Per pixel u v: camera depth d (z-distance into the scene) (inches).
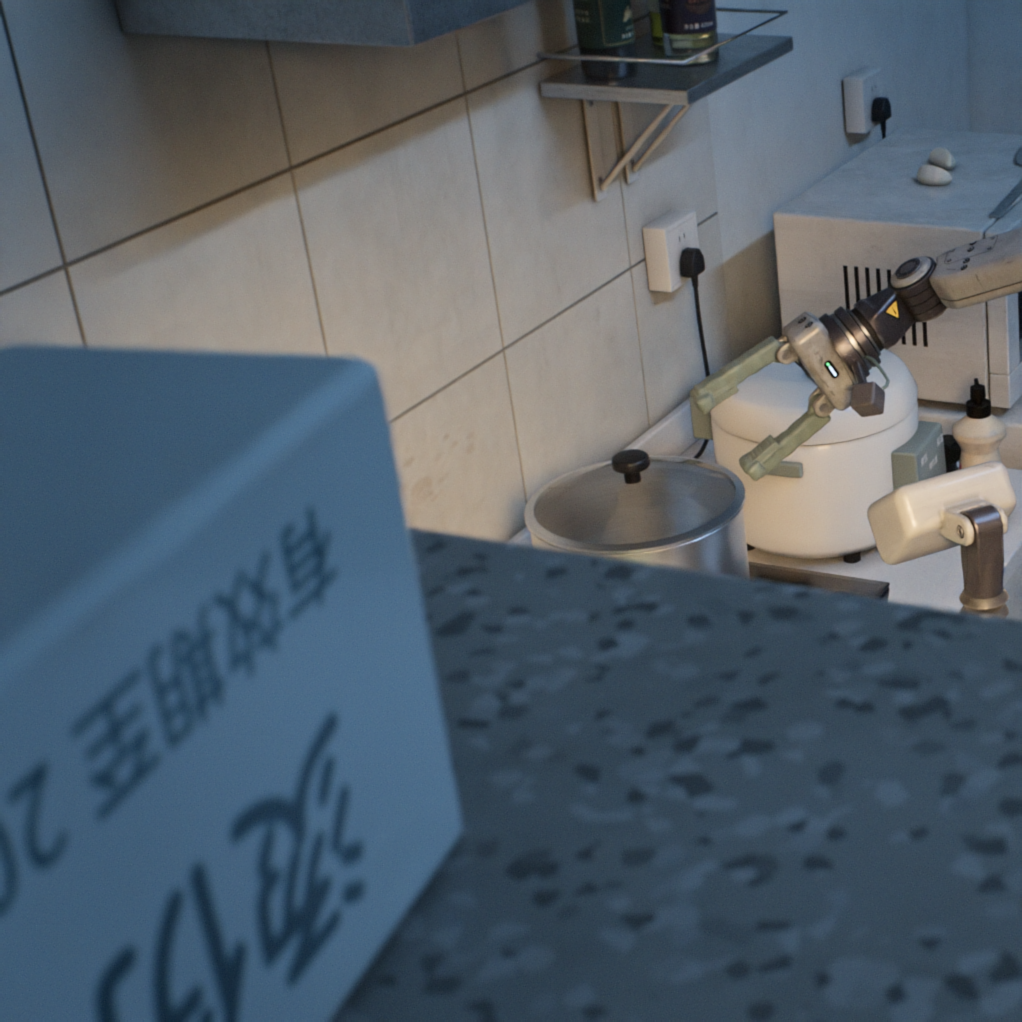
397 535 5.37
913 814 5.98
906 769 6.20
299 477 4.85
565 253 94.20
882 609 7.15
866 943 5.43
